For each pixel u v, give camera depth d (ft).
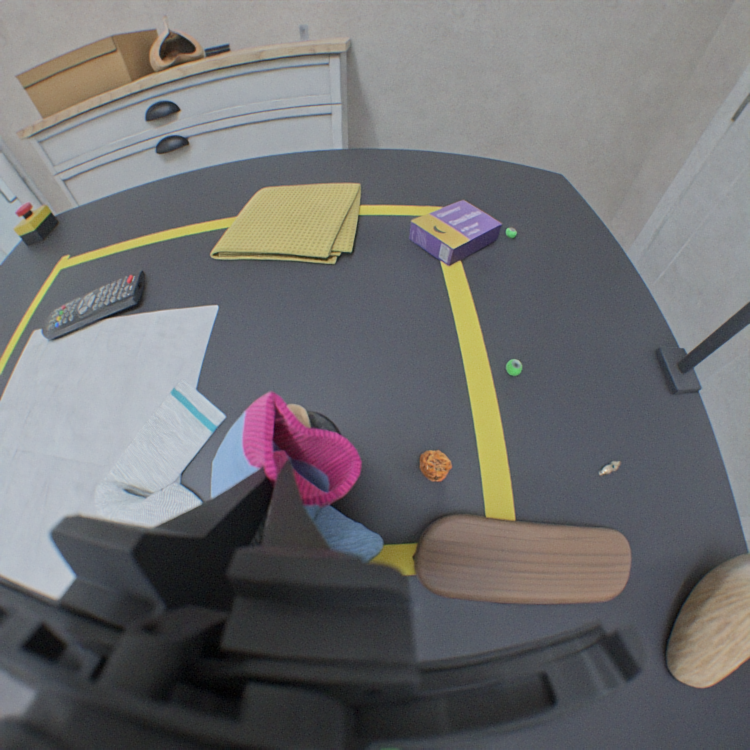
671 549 0.612
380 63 2.021
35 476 0.646
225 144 1.944
